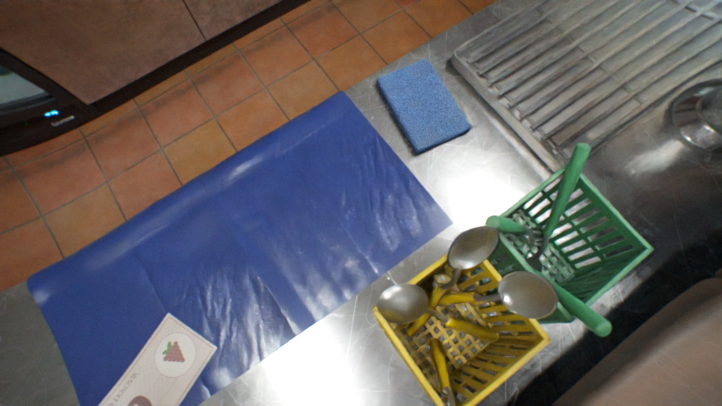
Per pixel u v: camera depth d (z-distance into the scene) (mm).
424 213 482
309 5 1762
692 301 286
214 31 1521
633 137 515
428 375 416
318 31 1710
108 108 1572
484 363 366
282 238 473
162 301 450
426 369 418
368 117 530
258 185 496
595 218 367
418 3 1758
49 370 430
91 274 460
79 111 1493
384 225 477
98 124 1570
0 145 1465
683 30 564
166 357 427
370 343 433
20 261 1385
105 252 466
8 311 451
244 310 446
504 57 526
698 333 264
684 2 549
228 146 1526
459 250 325
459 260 331
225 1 1441
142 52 1402
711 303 275
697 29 534
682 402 251
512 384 417
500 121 525
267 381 421
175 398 413
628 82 539
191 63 1649
